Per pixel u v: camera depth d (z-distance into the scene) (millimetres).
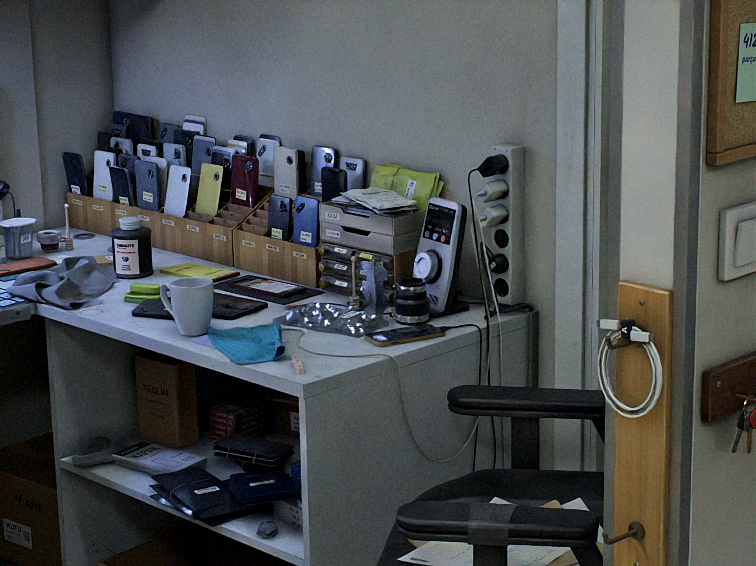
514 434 3257
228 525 3378
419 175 3639
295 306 3568
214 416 3833
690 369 1938
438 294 3485
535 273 3499
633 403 1973
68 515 3791
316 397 3117
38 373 4370
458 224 3463
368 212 3576
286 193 3917
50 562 4028
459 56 3531
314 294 3668
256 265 3853
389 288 3567
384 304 3501
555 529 2635
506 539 2647
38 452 4193
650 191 1913
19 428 4358
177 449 3792
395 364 3250
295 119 3921
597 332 3409
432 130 3625
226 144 4112
